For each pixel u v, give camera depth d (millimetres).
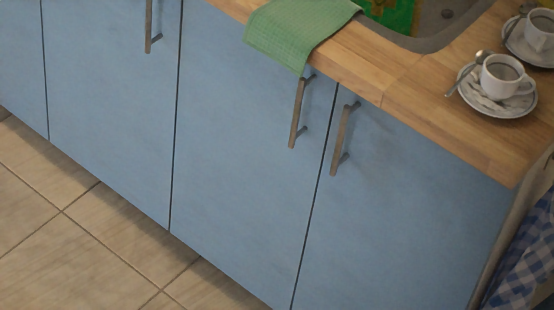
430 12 2046
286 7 1804
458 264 1828
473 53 1746
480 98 1667
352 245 2016
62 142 2619
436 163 1738
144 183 2444
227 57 1983
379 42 1758
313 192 2016
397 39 1761
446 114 1647
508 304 1899
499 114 1629
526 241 1877
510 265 1928
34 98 2601
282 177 2060
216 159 2187
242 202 2203
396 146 1785
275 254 2219
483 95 1672
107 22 2202
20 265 2534
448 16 2033
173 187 2364
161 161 2342
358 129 1831
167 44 2095
